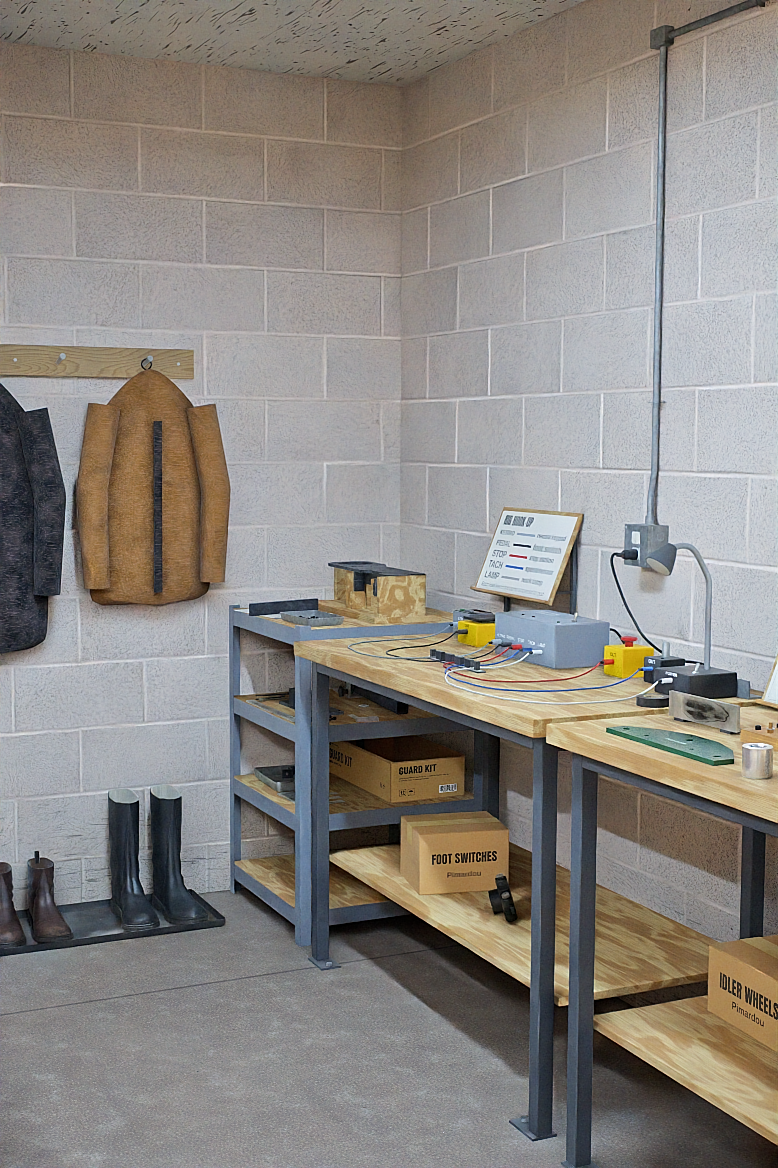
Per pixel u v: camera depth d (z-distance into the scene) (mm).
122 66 4626
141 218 4692
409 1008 3971
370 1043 3740
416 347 4992
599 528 4055
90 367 4646
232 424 4872
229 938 4519
